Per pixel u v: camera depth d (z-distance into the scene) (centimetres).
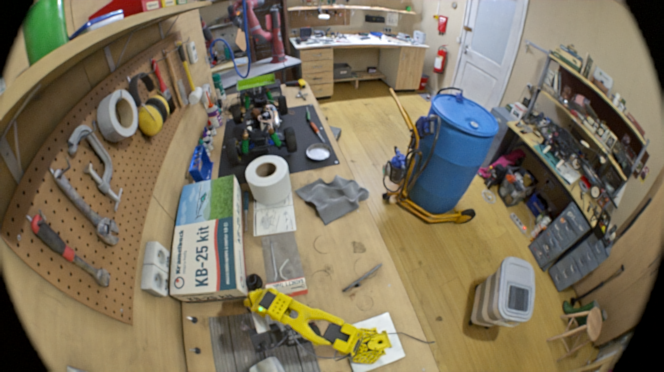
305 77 275.3
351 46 263.3
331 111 290.9
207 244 57.2
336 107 298.7
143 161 49.1
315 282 60.5
